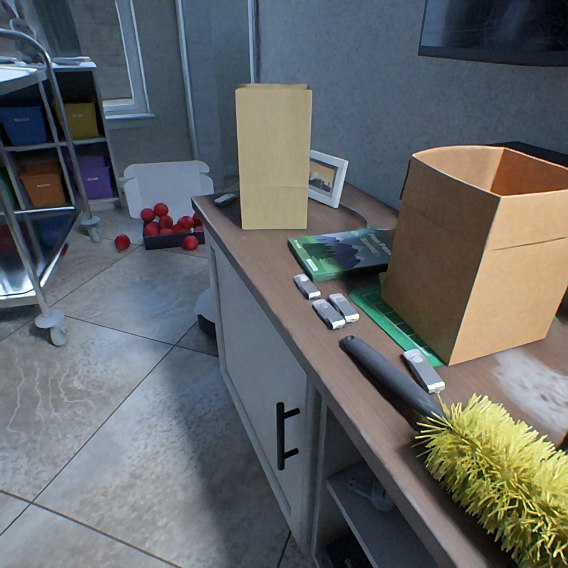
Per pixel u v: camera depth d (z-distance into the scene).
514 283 0.432
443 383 0.434
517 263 0.416
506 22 0.524
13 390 1.267
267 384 0.774
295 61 1.249
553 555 0.253
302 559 0.871
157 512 0.953
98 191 2.455
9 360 1.381
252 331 0.790
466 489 0.318
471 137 0.728
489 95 0.675
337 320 0.527
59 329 1.409
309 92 0.663
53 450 1.089
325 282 0.627
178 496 0.988
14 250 1.590
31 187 2.287
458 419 0.354
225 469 1.051
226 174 3.086
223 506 0.969
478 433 0.336
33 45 1.620
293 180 0.741
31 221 1.827
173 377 1.323
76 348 1.438
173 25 2.479
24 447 1.096
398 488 0.352
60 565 0.864
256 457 1.081
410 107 0.850
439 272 0.456
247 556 0.875
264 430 0.885
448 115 0.764
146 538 0.903
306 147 0.710
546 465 0.290
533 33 0.498
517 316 0.466
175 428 1.157
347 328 0.531
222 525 0.931
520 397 0.434
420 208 0.470
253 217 0.777
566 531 0.268
